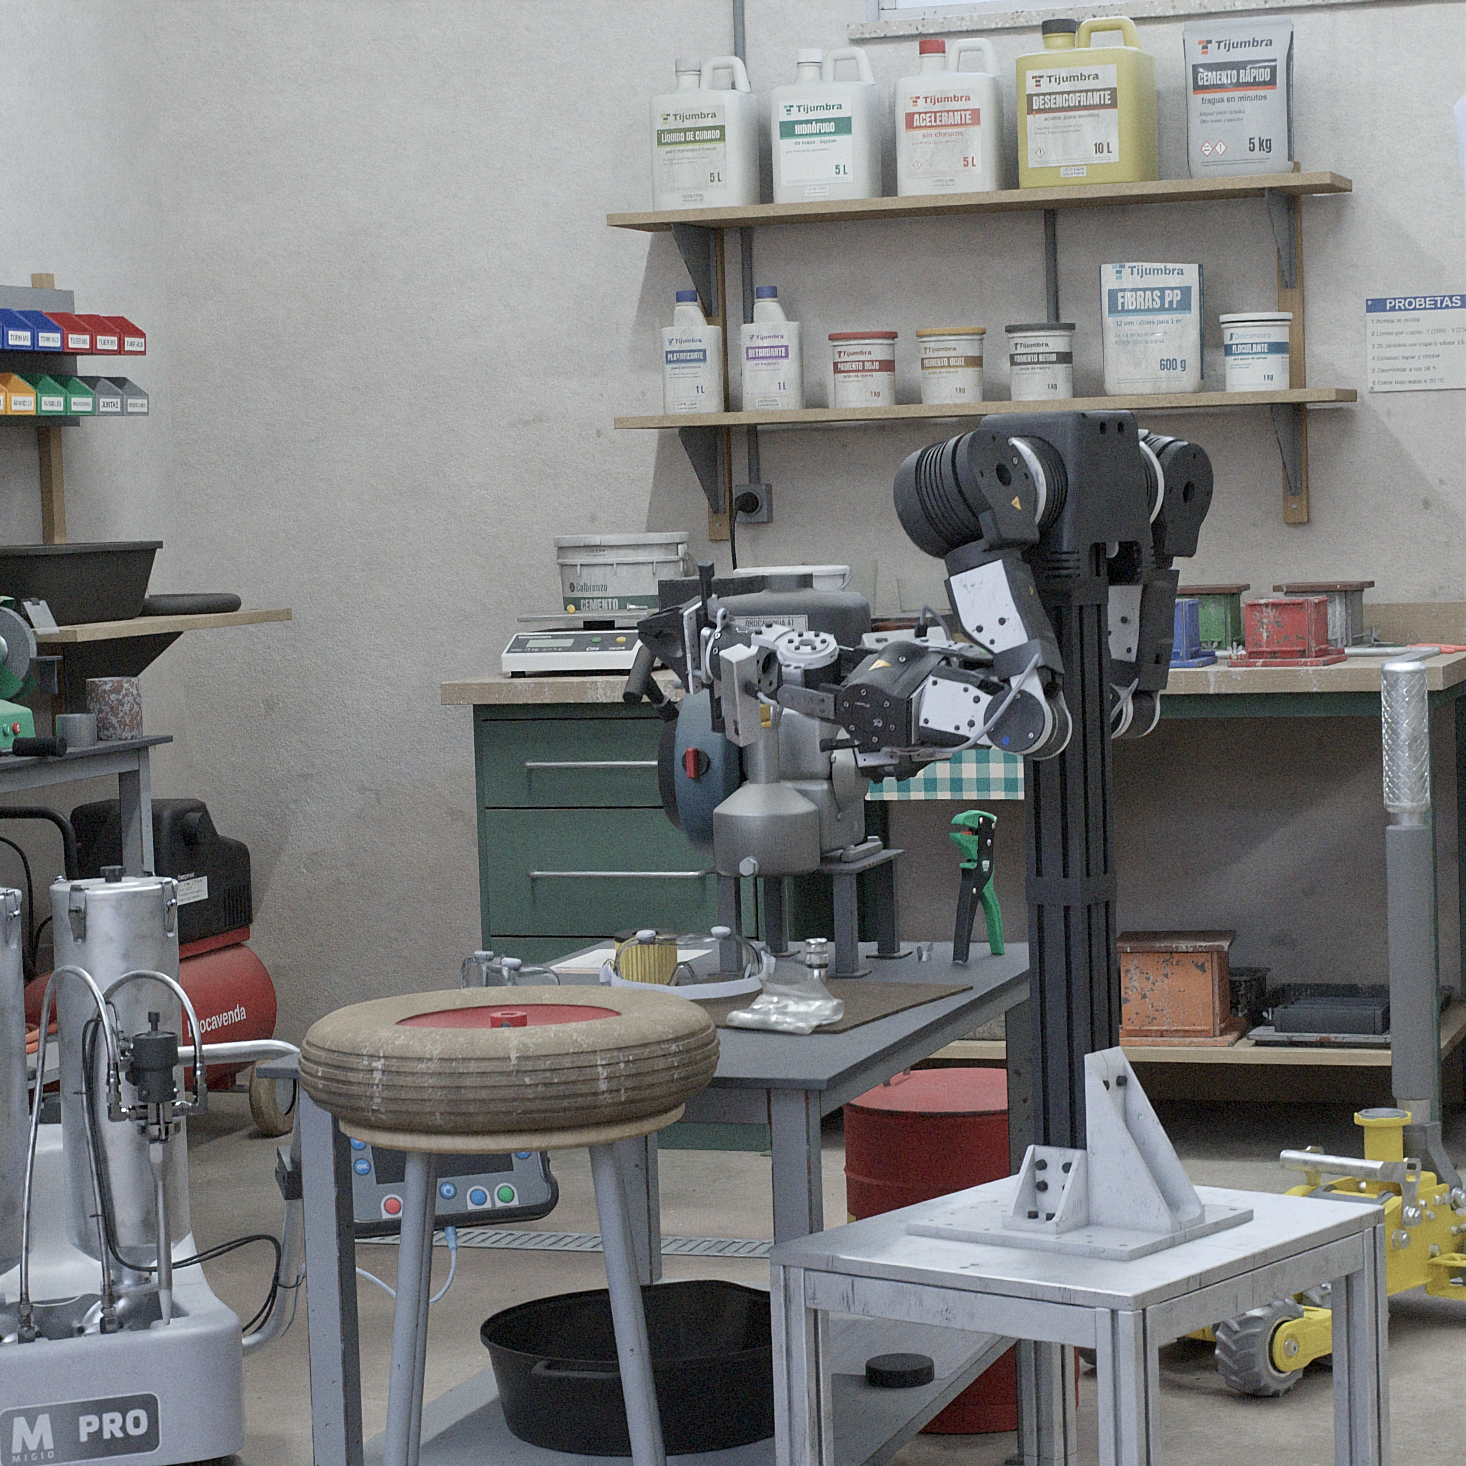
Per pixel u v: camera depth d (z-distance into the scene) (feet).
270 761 24.800
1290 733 22.595
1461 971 22.142
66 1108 14.929
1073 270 22.815
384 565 24.432
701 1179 20.871
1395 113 22.123
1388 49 22.109
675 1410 12.360
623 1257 10.976
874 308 23.238
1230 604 21.848
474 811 24.354
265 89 24.456
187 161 24.674
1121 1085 11.469
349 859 24.667
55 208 23.385
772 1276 11.402
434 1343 17.059
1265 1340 15.413
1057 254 22.840
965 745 10.772
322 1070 10.907
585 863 21.801
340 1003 24.765
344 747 24.620
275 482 24.640
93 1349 14.607
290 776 24.761
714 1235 19.300
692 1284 13.517
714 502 23.484
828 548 23.448
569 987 11.658
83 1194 14.887
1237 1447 14.770
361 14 24.199
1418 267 22.146
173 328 24.796
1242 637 22.098
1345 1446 11.708
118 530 24.124
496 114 23.950
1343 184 21.834
